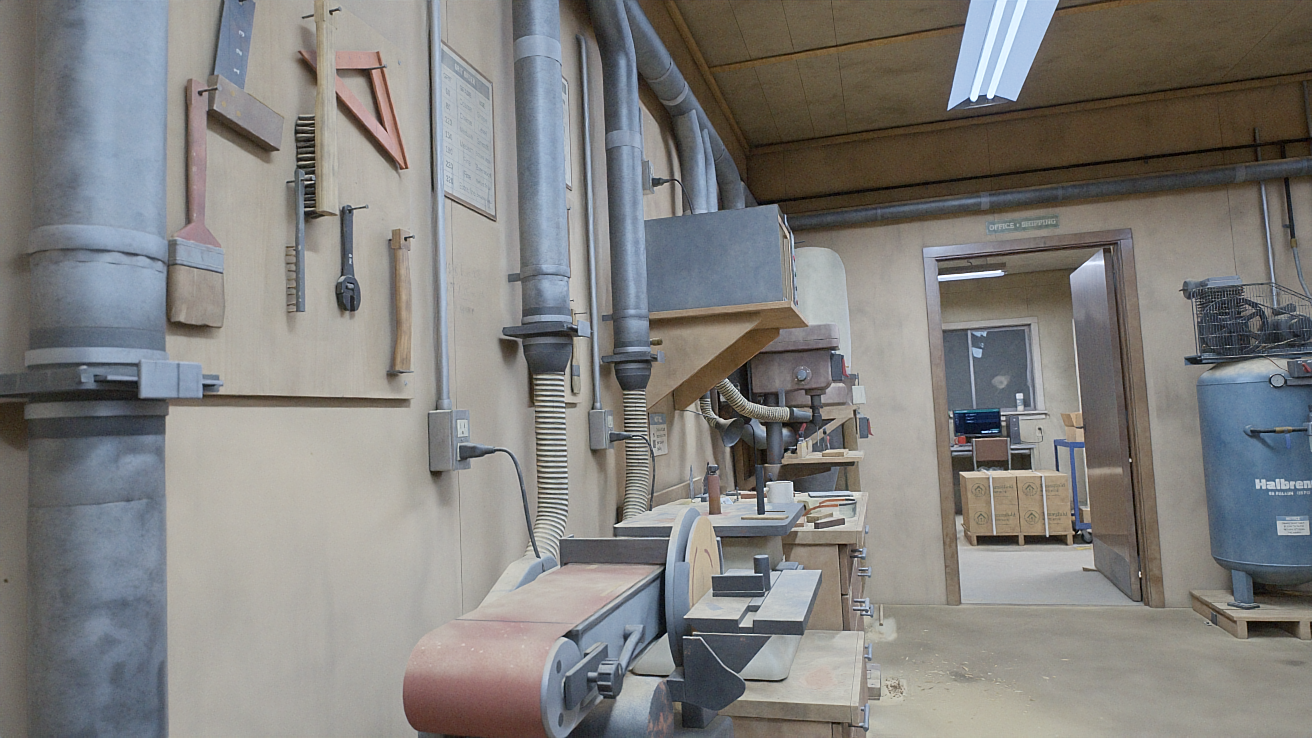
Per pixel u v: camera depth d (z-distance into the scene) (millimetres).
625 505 2058
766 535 1635
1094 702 2956
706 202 3028
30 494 624
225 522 893
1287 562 3613
